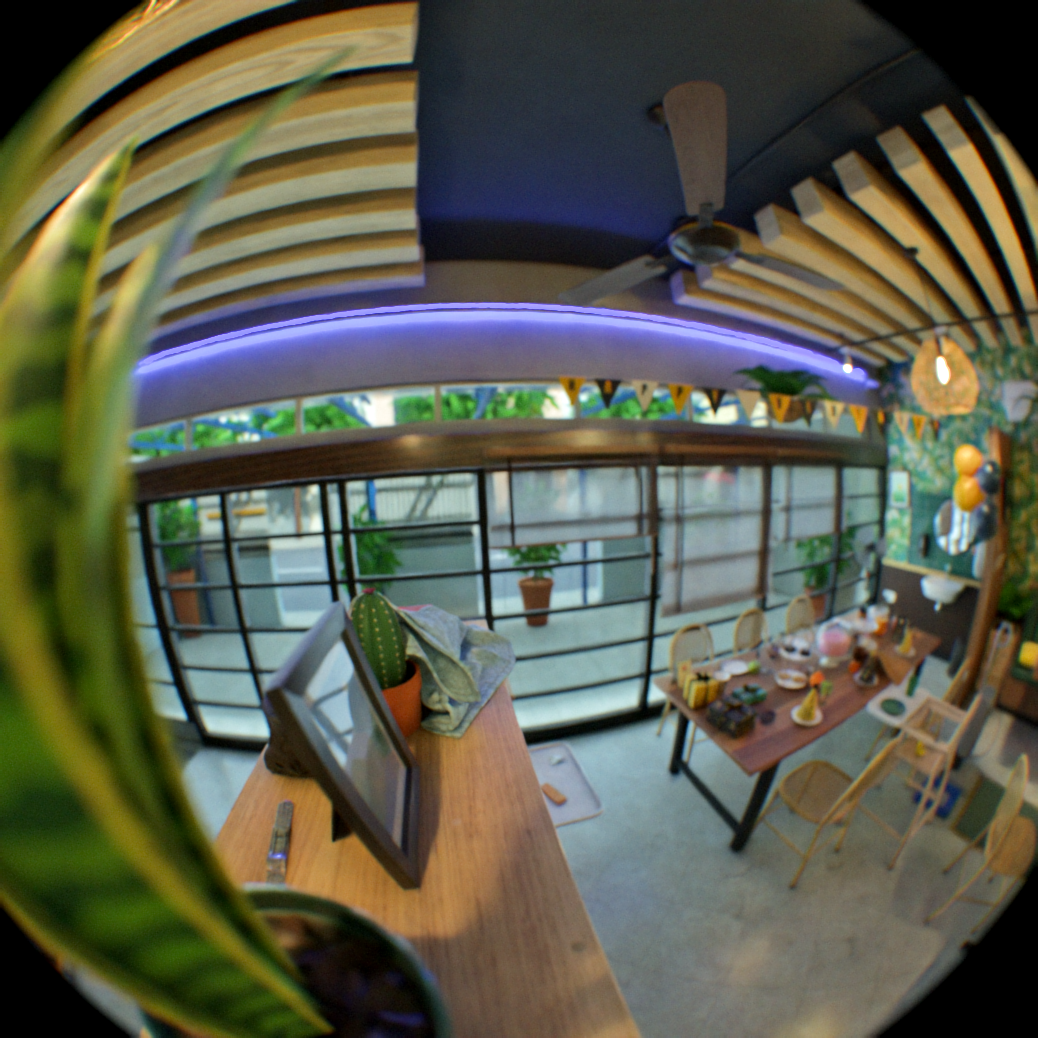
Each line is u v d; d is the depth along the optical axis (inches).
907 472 104.32
